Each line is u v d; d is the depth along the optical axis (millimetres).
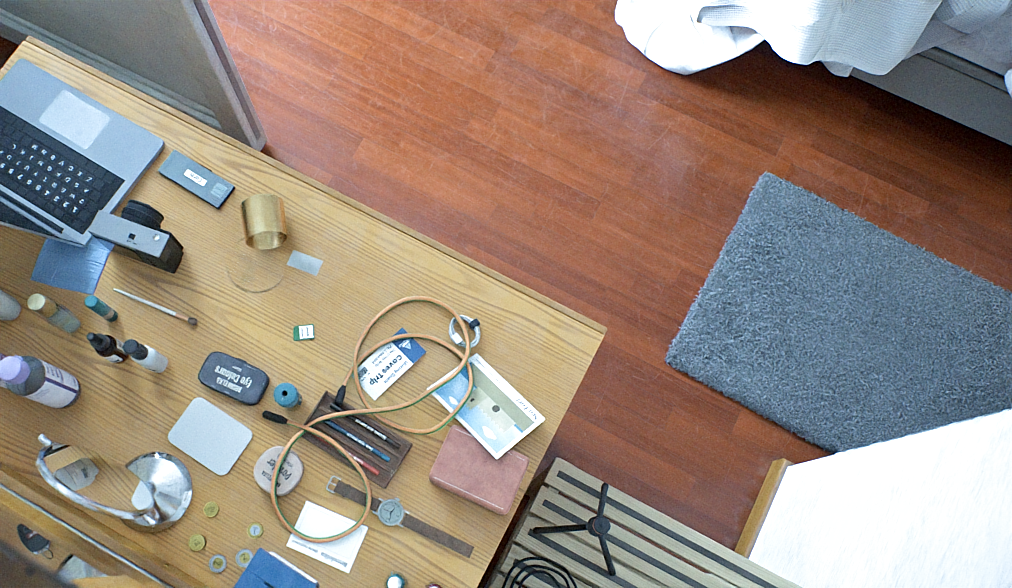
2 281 1203
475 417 1100
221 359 1155
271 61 2168
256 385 1144
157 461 1117
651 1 2204
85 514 1098
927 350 1917
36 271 1206
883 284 1958
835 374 1907
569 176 2069
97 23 1839
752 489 1850
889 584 1156
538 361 1164
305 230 1222
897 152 2081
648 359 1936
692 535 1340
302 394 1153
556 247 2016
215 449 1129
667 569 1324
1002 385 1893
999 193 2047
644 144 2092
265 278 1202
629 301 1976
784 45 1735
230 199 1237
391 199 2055
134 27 1756
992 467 1059
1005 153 2078
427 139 2101
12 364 1011
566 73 2151
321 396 1152
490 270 1203
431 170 2077
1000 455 1055
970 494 1076
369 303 1190
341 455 1123
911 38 1708
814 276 1973
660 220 2034
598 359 1937
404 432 1137
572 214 2040
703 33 2037
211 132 1269
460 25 2195
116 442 1136
